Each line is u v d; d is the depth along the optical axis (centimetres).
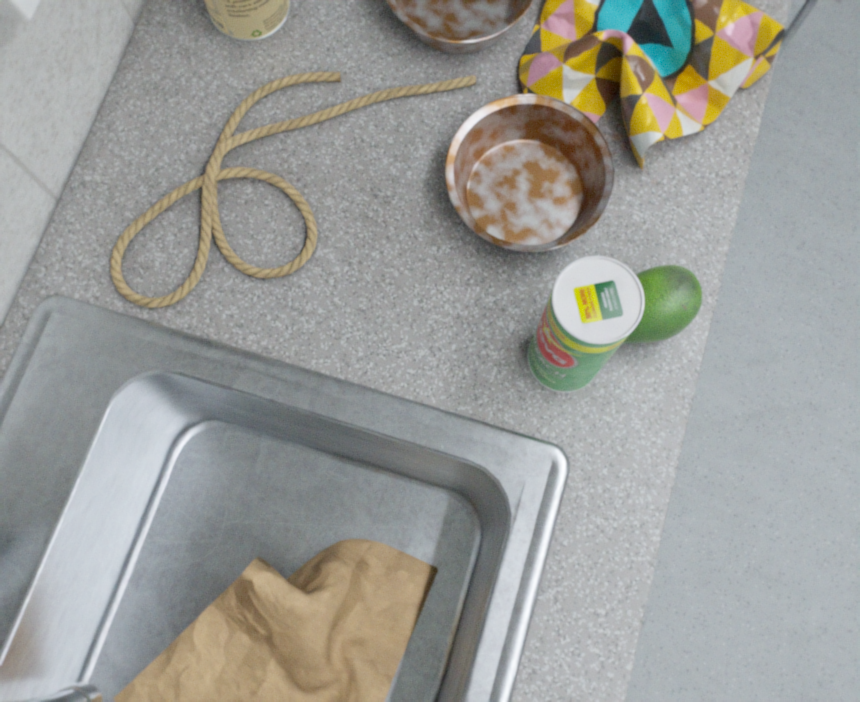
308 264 82.6
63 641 83.2
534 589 74.8
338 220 83.7
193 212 83.9
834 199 182.8
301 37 88.7
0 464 77.5
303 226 83.6
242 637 89.7
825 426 170.8
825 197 182.9
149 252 82.8
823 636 161.1
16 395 79.1
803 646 160.7
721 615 161.9
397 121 86.4
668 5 83.6
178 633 90.4
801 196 183.0
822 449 169.7
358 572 89.8
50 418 78.5
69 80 81.3
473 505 93.2
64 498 76.8
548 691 73.2
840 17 193.6
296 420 83.4
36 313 80.8
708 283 82.3
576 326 63.0
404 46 88.5
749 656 160.1
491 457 77.8
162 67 87.7
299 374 79.5
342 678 88.5
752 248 180.1
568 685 73.3
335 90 87.2
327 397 79.1
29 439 78.1
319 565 89.4
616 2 85.4
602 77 86.2
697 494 167.4
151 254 82.8
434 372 80.0
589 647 74.0
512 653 73.5
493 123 82.7
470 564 92.1
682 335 81.0
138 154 85.4
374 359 80.3
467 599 89.4
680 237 83.4
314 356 80.3
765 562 164.3
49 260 82.6
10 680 75.9
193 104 86.7
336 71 87.8
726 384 172.8
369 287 82.0
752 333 175.5
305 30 88.9
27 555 75.6
